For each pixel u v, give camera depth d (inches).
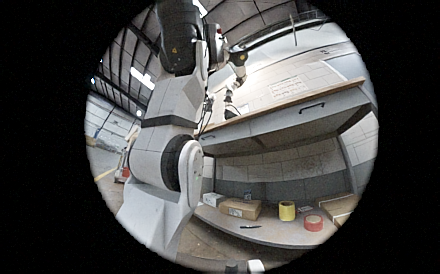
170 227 2.91
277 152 33.13
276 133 19.44
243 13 97.47
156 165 4.21
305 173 23.36
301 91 36.46
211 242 11.94
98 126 192.41
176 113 6.33
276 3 68.01
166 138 5.21
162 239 2.18
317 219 8.00
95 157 40.69
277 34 73.74
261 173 33.06
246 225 13.30
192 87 8.03
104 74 137.00
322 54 33.46
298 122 14.42
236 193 34.49
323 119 13.14
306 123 14.86
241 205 20.06
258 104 49.89
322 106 12.13
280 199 24.05
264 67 62.01
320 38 37.34
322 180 18.61
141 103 317.79
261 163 35.10
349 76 20.07
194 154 6.15
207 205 24.17
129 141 48.45
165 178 4.16
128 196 3.06
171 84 7.09
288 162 28.83
